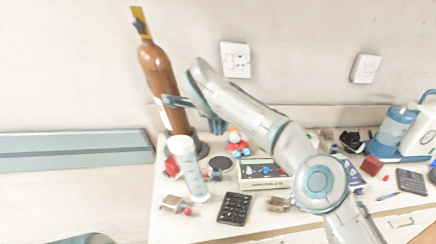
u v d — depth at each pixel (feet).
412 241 3.932
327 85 2.682
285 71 2.406
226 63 2.089
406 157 2.794
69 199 2.999
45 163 2.440
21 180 2.585
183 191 2.026
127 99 2.200
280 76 2.435
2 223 3.015
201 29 1.915
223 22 1.918
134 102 2.240
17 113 2.041
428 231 3.664
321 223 2.072
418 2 2.215
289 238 2.285
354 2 2.065
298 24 2.084
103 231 3.735
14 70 1.798
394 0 2.143
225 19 1.905
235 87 1.213
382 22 2.274
